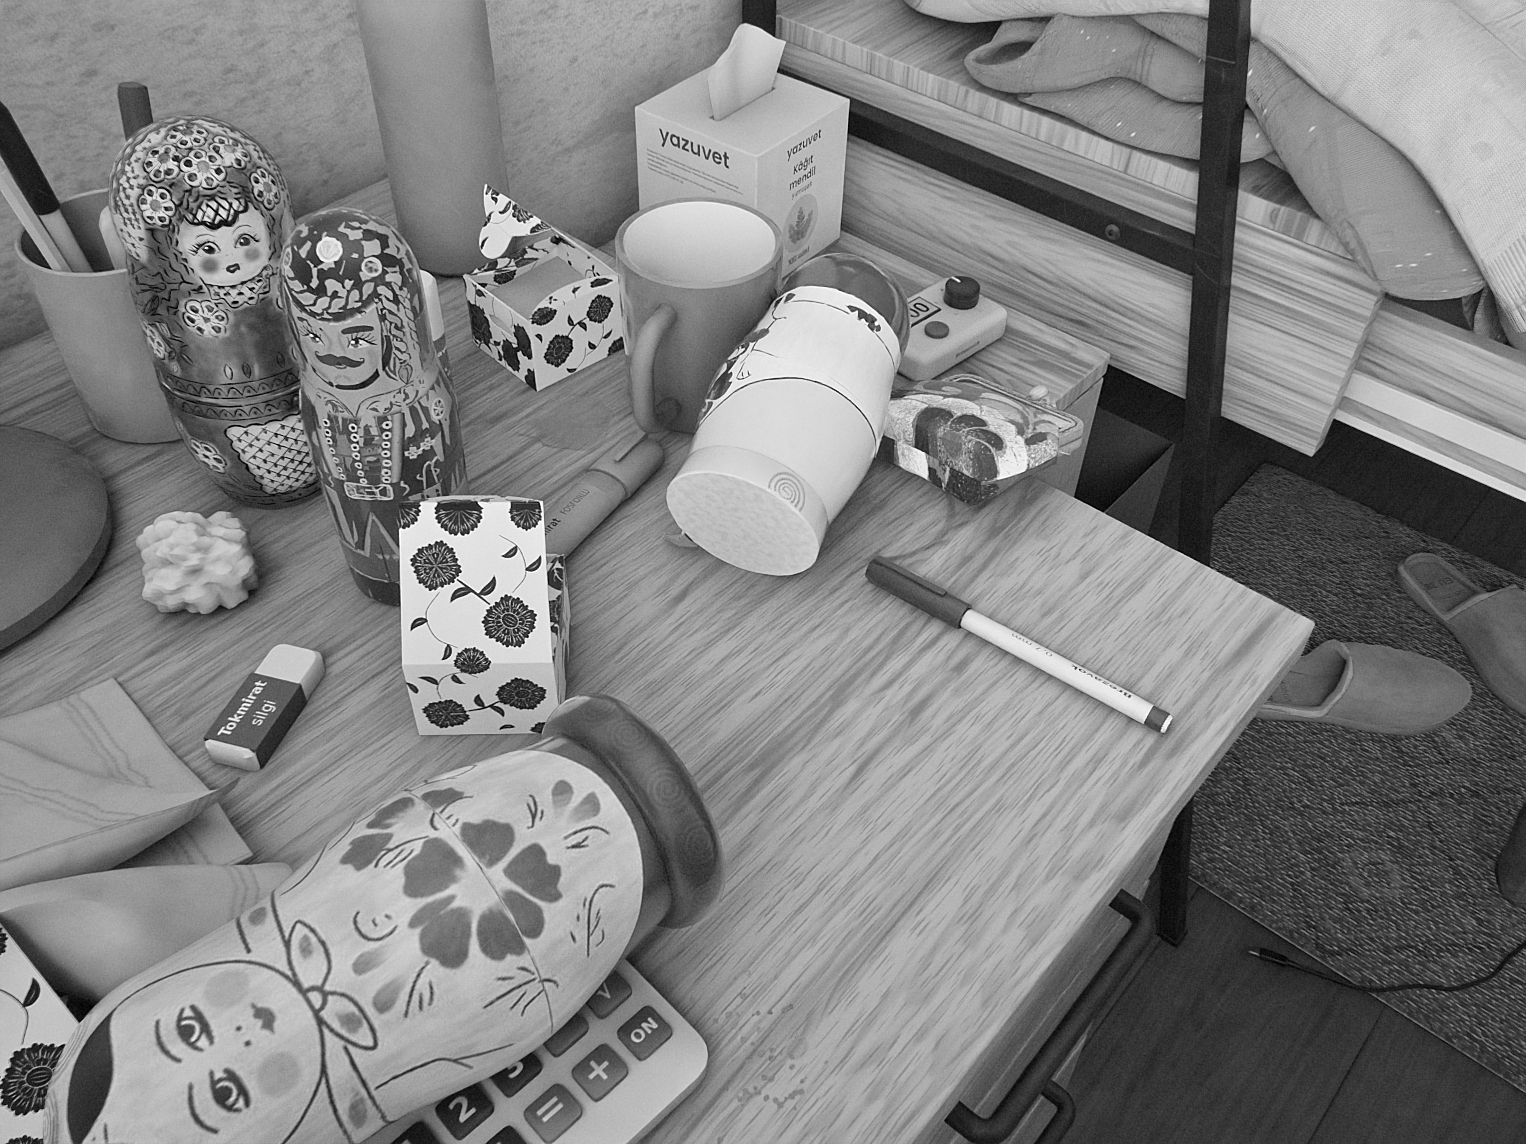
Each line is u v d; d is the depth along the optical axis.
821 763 0.553
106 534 0.623
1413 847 1.420
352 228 0.497
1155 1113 1.220
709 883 0.435
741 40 0.955
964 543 0.647
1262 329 0.934
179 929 0.425
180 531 0.579
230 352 0.577
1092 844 0.529
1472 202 0.772
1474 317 0.910
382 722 0.562
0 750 0.525
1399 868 1.401
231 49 0.769
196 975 0.373
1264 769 1.485
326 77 0.824
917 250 1.101
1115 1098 1.228
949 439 0.638
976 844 0.527
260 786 0.538
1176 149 0.903
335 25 0.812
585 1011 0.460
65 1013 0.401
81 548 0.606
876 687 0.582
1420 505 1.811
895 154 1.063
